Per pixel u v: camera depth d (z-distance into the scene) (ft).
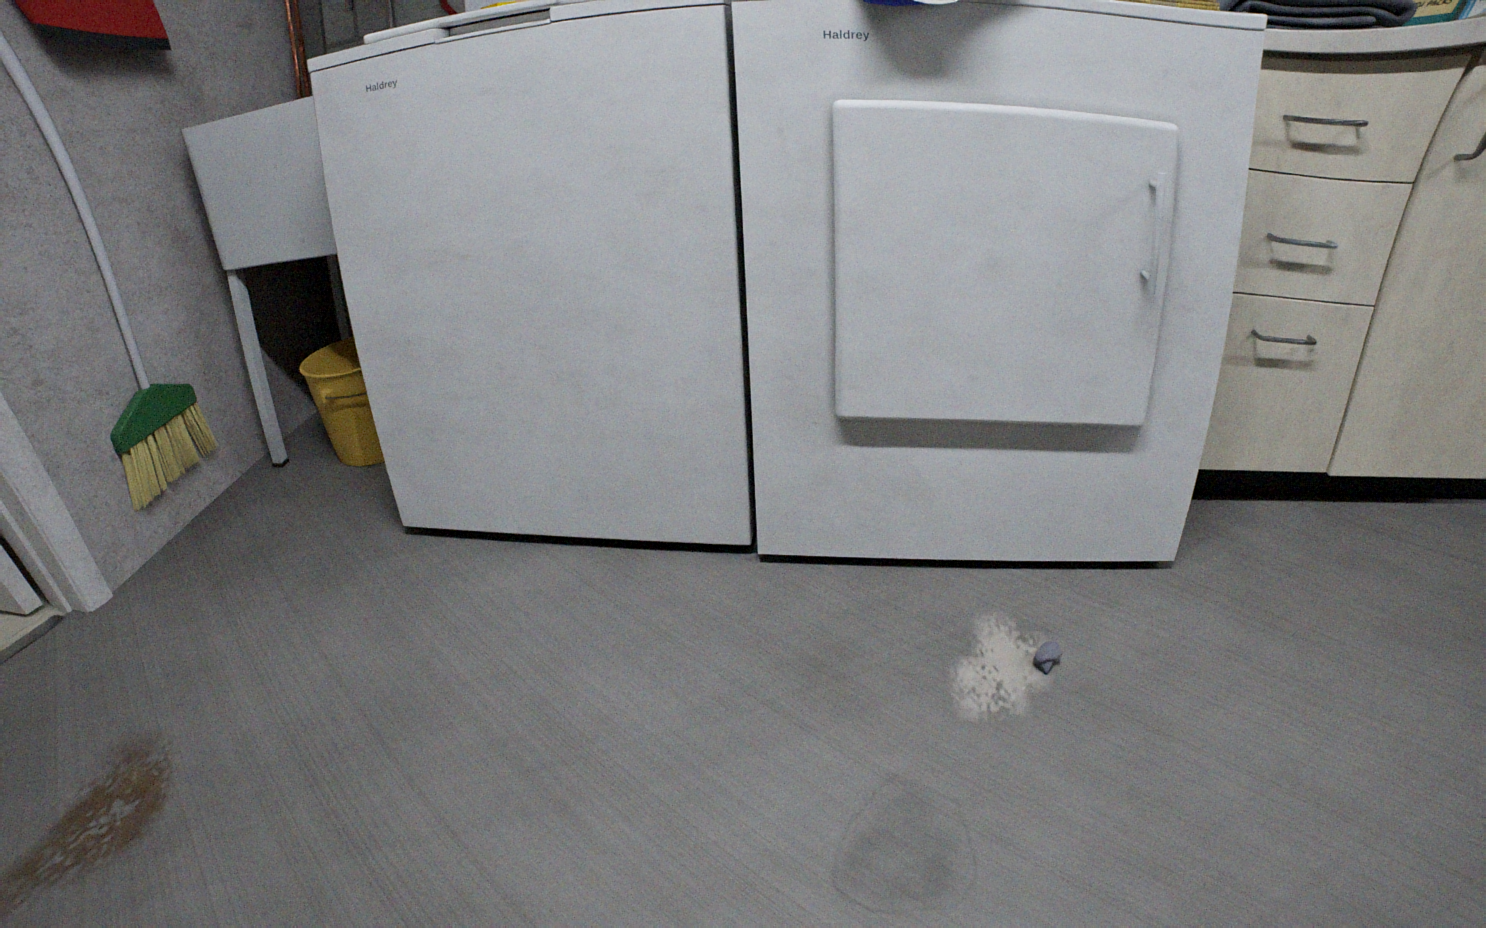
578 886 2.655
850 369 3.705
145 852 2.608
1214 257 3.222
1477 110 3.177
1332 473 4.284
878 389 3.734
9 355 3.575
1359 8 3.192
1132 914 2.315
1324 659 3.281
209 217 4.716
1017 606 3.978
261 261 4.863
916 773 3.080
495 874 2.687
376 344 4.174
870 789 3.028
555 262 3.808
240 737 3.239
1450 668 3.108
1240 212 3.090
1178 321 3.410
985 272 3.381
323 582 4.413
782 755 3.227
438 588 4.354
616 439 4.253
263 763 3.106
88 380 4.082
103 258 4.046
